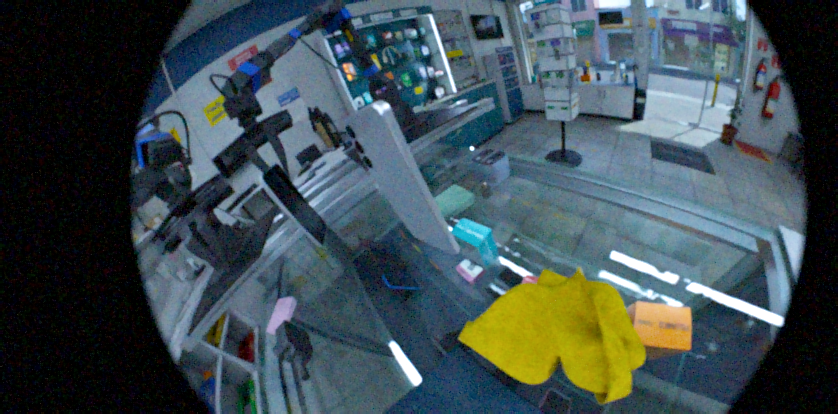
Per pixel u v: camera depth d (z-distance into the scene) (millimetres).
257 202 1123
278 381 94
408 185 142
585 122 2500
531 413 69
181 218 77
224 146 787
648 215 166
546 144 2250
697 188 978
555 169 277
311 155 1138
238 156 173
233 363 321
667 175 1226
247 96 133
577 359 69
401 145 115
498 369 352
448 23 1910
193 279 443
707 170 1035
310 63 1138
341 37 1221
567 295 116
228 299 189
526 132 2699
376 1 1266
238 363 346
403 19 1541
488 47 2536
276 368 108
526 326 104
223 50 500
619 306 96
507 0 2379
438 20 1830
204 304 144
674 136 1609
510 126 3066
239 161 186
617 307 96
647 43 1517
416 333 511
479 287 599
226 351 394
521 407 74
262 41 735
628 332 82
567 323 91
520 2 2329
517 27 2683
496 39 2590
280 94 1049
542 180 267
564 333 83
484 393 87
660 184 1190
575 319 96
